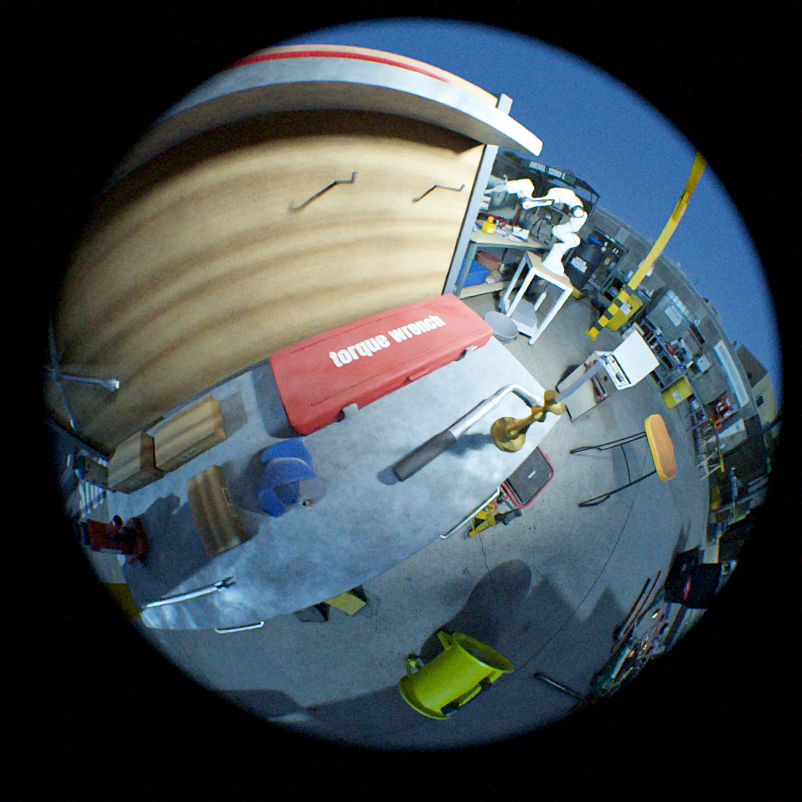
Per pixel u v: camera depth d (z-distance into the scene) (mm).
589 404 1260
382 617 634
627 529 934
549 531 970
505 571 828
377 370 399
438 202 365
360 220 322
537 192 4139
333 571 244
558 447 1317
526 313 1768
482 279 1867
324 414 341
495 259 2050
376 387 383
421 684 261
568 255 4616
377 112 143
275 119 87
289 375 362
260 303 333
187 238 147
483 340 523
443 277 591
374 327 462
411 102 104
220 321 295
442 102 96
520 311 1764
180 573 130
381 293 513
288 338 444
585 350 2110
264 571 212
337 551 266
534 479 1064
